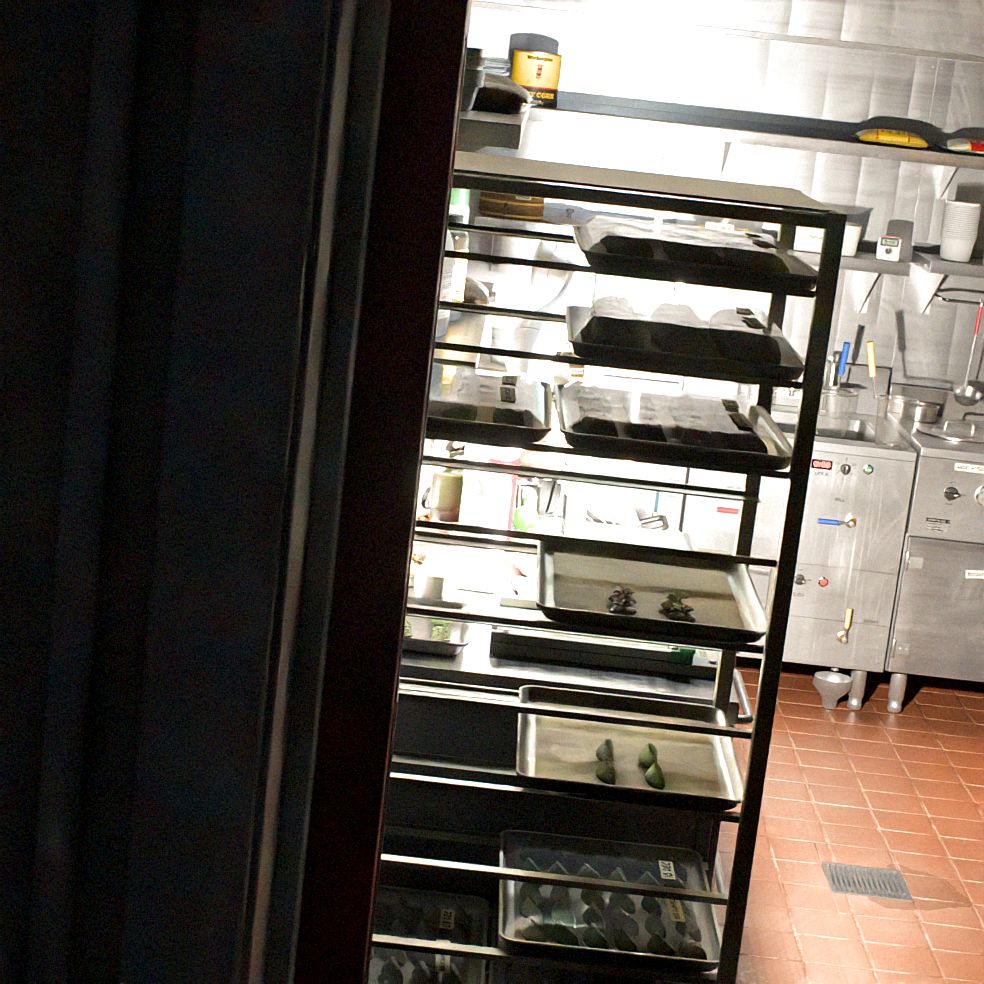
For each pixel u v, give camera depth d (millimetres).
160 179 882
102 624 922
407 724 3587
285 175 868
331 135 884
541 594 3064
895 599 6655
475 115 3620
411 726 3587
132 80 856
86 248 866
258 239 874
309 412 929
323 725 1089
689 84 7080
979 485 6540
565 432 2920
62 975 934
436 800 3611
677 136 6845
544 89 6895
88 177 861
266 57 859
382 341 1049
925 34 6072
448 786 3005
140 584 918
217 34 858
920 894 5253
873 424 6989
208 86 862
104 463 888
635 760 3199
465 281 4194
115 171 859
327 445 982
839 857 5445
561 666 3651
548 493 6595
